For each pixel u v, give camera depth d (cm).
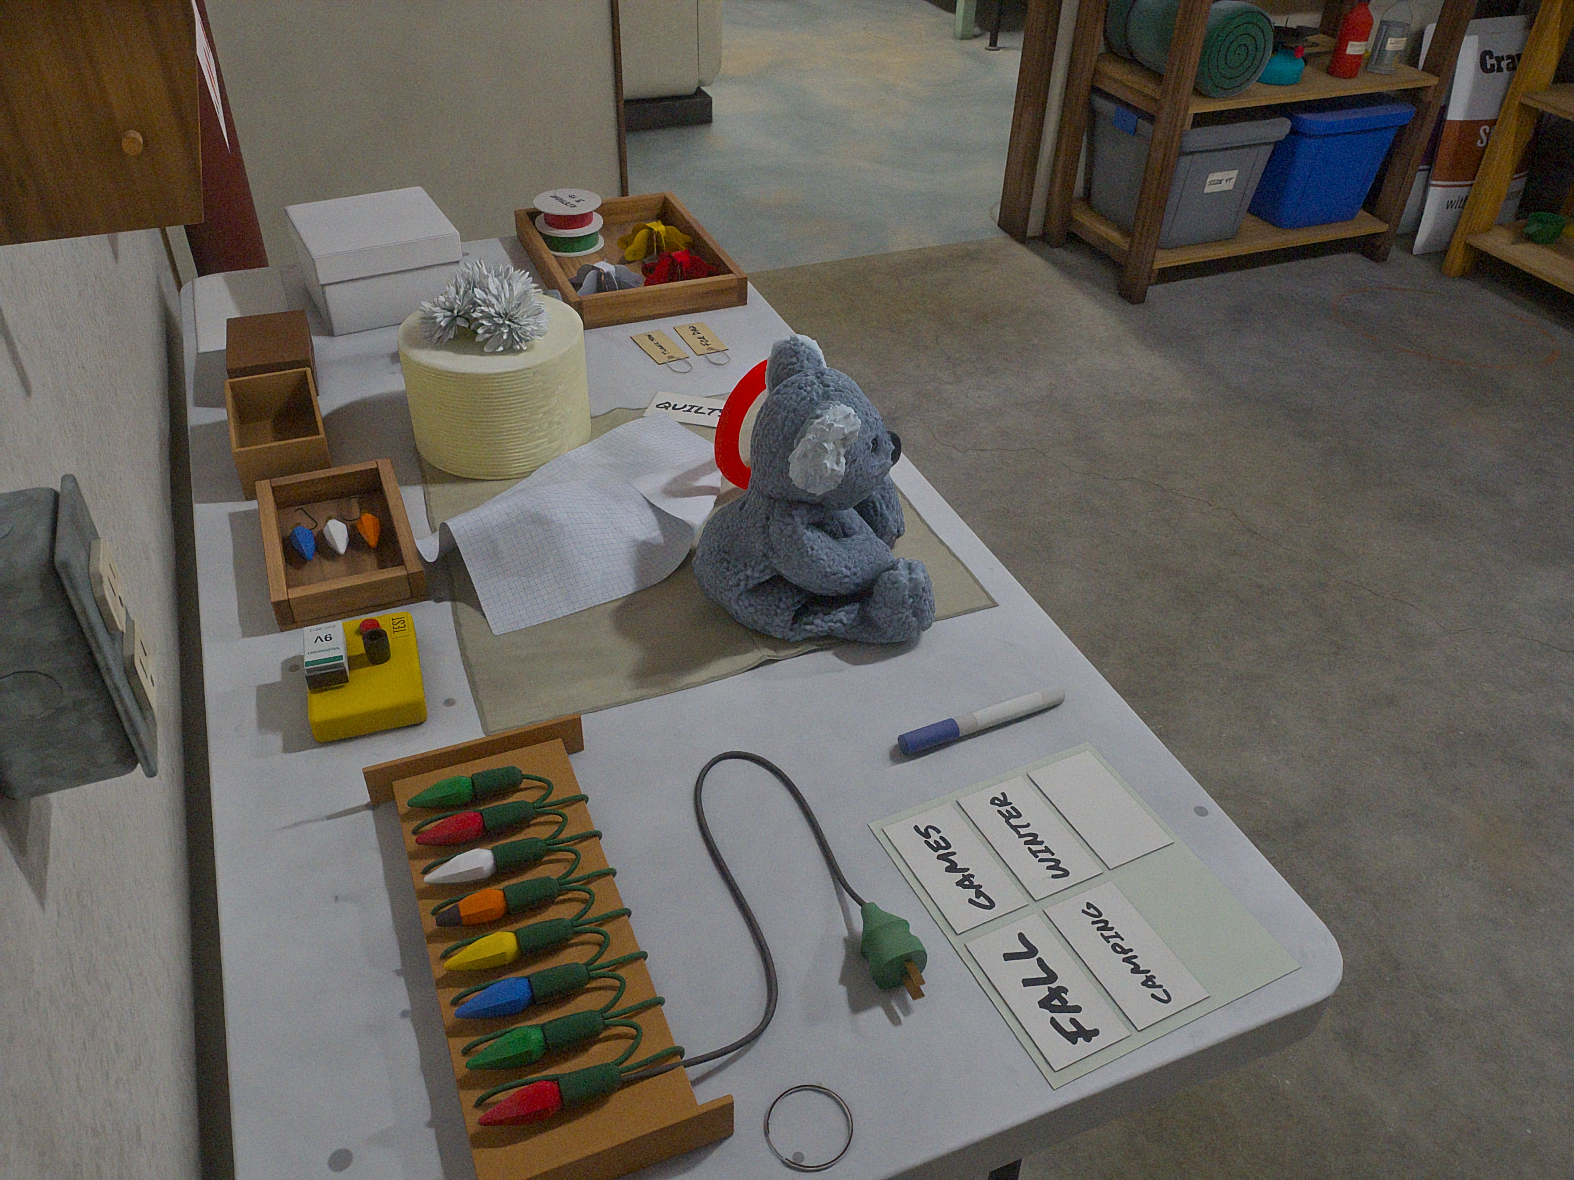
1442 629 212.7
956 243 340.0
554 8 260.0
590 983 66.8
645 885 74.3
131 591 80.0
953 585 98.2
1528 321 310.3
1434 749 189.6
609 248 147.3
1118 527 234.3
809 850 76.8
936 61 481.2
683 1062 63.3
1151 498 242.5
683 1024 67.0
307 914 72.0
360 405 118.0
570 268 142.5
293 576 96.0
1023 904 73.7
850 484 87.1
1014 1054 66.2
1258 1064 147.0
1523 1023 152.4
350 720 82.1
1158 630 210.5
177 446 120.7
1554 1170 137.8
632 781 80.9
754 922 71.9
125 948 58.1
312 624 92.3
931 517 105.8
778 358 90.4
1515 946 161.3
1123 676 201.0
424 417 106.5
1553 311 315.6
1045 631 94.1
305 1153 60.9
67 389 74.7
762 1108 63.4
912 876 75.3
